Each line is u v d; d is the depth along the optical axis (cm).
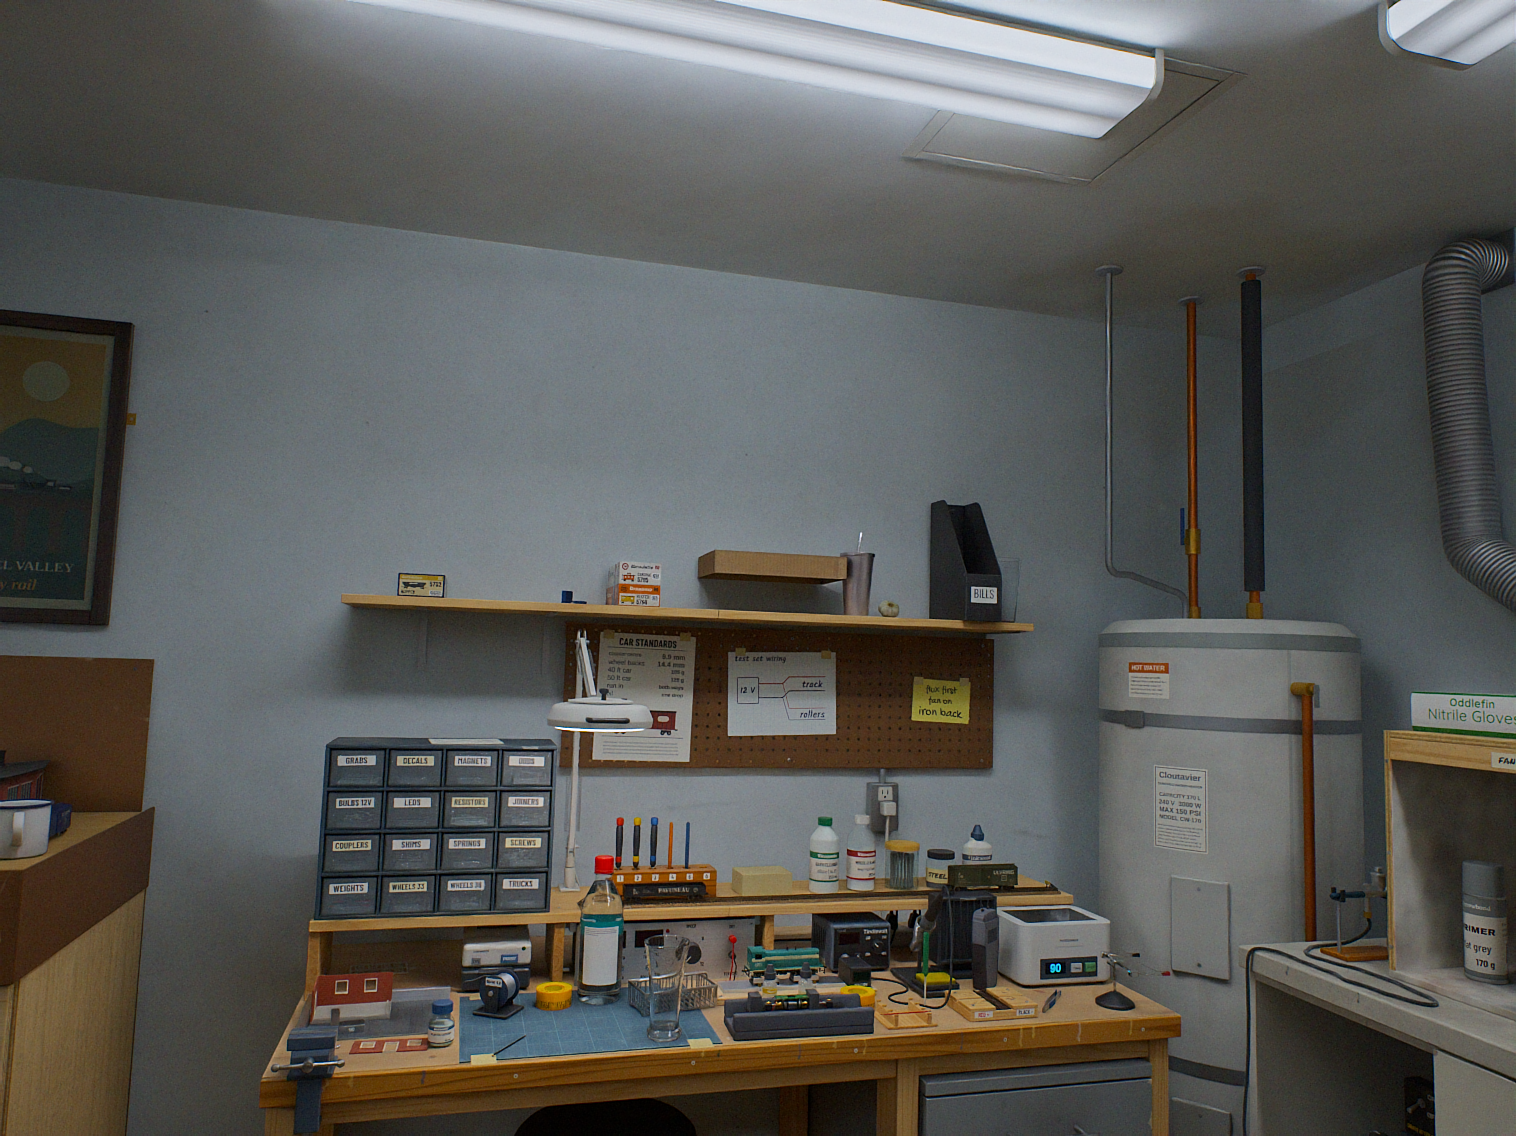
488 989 170.8
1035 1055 178.1
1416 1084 169.2
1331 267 230.5
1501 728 156.3
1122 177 191.5
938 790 248.6
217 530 210.8
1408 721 224.4
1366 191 194.1
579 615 224.2
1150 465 271.6
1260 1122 181.5
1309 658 208.9
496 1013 170.0
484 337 228.2
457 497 224.0
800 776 239.7
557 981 187.0
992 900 204.1
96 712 201.7
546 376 231.1
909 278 244.7
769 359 245.6
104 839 175.9
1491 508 199.9
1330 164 184.3
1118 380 271.0
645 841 229.0
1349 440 243.7
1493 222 205.5
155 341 210.5
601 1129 184.0
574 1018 170.9
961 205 205.2
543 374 231.0
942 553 242.6
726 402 241.9
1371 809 232.4
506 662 224.0
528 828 187.6
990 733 251.0
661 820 230.3
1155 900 215.0
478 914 184.2
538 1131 182.5
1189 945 208.3
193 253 213.7
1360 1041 188.3
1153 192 197.1
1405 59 152.5
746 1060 161.3
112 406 205.7
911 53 143.3
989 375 261.0
